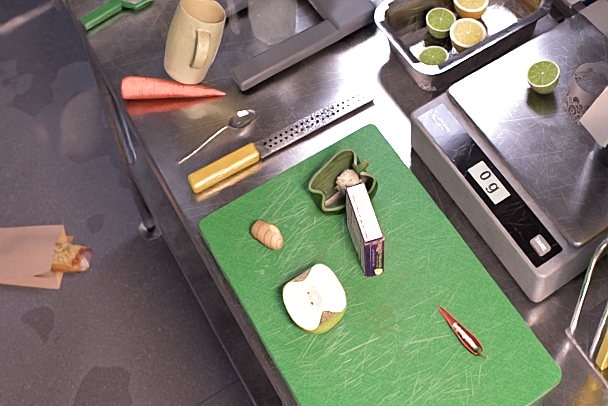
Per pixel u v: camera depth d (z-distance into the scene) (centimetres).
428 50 138.2
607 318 103.8
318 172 124.6
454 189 123.1
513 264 115.7
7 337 223.6
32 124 262.4
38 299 229.2
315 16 147.9
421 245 120.8
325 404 109.4
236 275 120.4
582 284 117.0
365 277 118.7
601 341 111.4
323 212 123.2
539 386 108.4
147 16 151.1
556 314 115.0
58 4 163.7
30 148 257.4
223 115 137.6
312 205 125.7
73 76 271.8
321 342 114.0
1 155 256.9
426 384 109.8
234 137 135.1
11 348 221.8
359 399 109.4
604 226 112.8
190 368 215.5
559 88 125.8
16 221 243.4
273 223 124.5
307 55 141.4
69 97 267.1
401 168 128.0
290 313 112.9
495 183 118.8
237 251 122.4
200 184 128.8
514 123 122.9
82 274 232.4
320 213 124.8
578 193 115.8
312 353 113.3
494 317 114.0
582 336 112.0
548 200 115.6
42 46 280.3
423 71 130.7
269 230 121.1
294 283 114.9
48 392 214.4
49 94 268.5
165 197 209.7
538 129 122.0
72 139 257.9
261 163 132.0
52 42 280.9
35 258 230.2
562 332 113.5
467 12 140.3
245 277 120.1
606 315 103.3
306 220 124.4
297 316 112.6
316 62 142.2
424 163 129.8
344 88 138.8
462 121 125.1
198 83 141.7
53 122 262.2
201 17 139.9
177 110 138.9
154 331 221.7
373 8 143.7
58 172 251.6
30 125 262.3
